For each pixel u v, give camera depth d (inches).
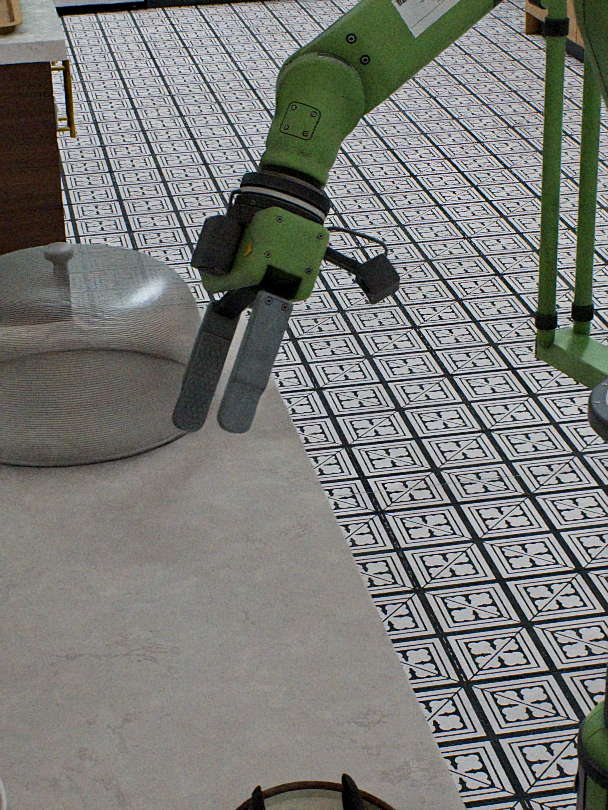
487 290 174.39
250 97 247.21
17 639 50.37
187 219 197.54
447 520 130.38
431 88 249.23
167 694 47.59
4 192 126.90
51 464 60.54
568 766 102.25
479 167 213.15
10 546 55.47
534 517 130.46
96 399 65.81
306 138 45.71
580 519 129.99
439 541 127.46
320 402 150.57
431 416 147.35
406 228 192.66
